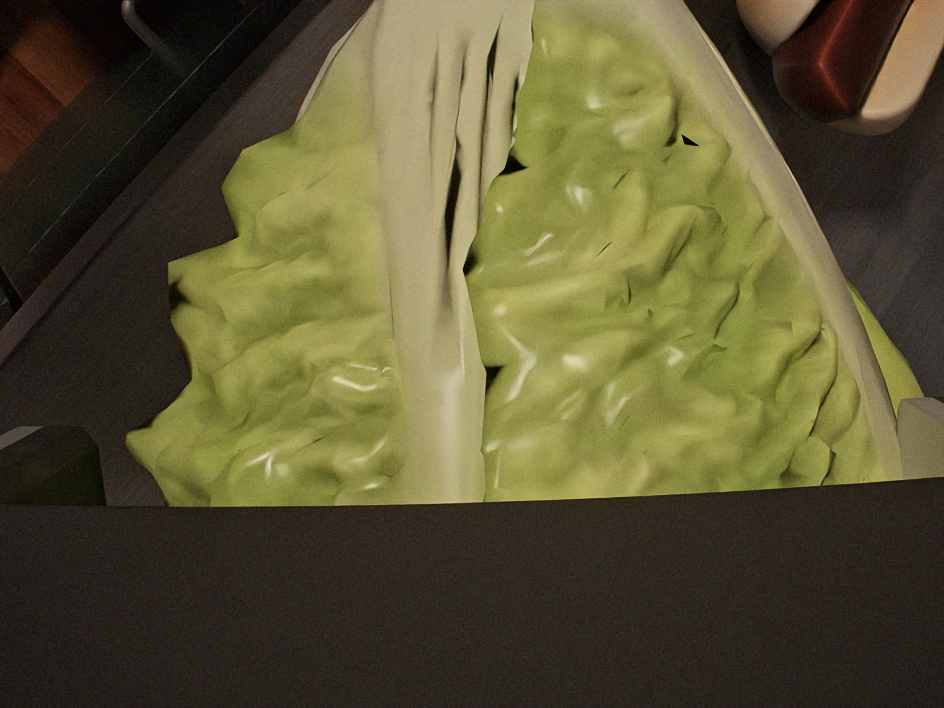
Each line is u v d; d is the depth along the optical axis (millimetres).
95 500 106
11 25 995
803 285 107
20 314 226
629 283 95
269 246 108
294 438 96
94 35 1038
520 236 96
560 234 95
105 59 1046
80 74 1034
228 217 225
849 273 320
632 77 104
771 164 110
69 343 210
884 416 109
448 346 94
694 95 108
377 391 94
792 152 305
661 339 95
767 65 298
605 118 101
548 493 88
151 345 219
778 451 96
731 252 104
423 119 101
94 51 1039
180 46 591
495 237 95
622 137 102
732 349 98
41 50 1012
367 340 96
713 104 108
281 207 105
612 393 92
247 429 100
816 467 97
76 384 211
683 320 96
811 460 97
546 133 98
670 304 97
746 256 104
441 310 95
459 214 97
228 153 224
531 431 89
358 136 105
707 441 92
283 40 237
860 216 321
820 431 102
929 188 337
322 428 97
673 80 107
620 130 102
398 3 109
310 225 105
